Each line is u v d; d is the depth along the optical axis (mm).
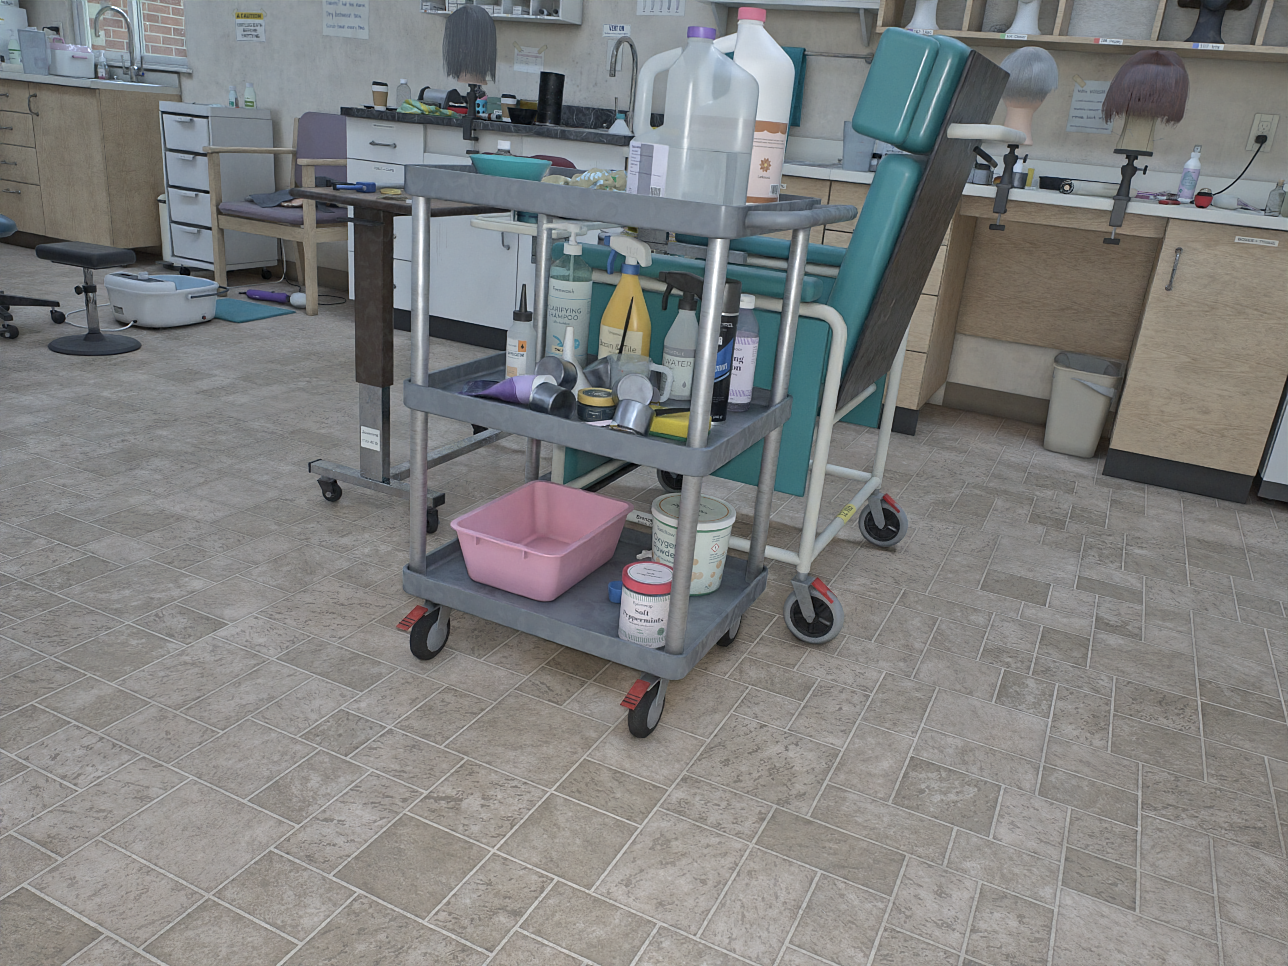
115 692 1637
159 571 2049
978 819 1527
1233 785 1673
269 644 1820
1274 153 3274
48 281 4684
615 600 1786
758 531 1877
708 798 1516
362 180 4197
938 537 2619
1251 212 3021
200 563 2100
